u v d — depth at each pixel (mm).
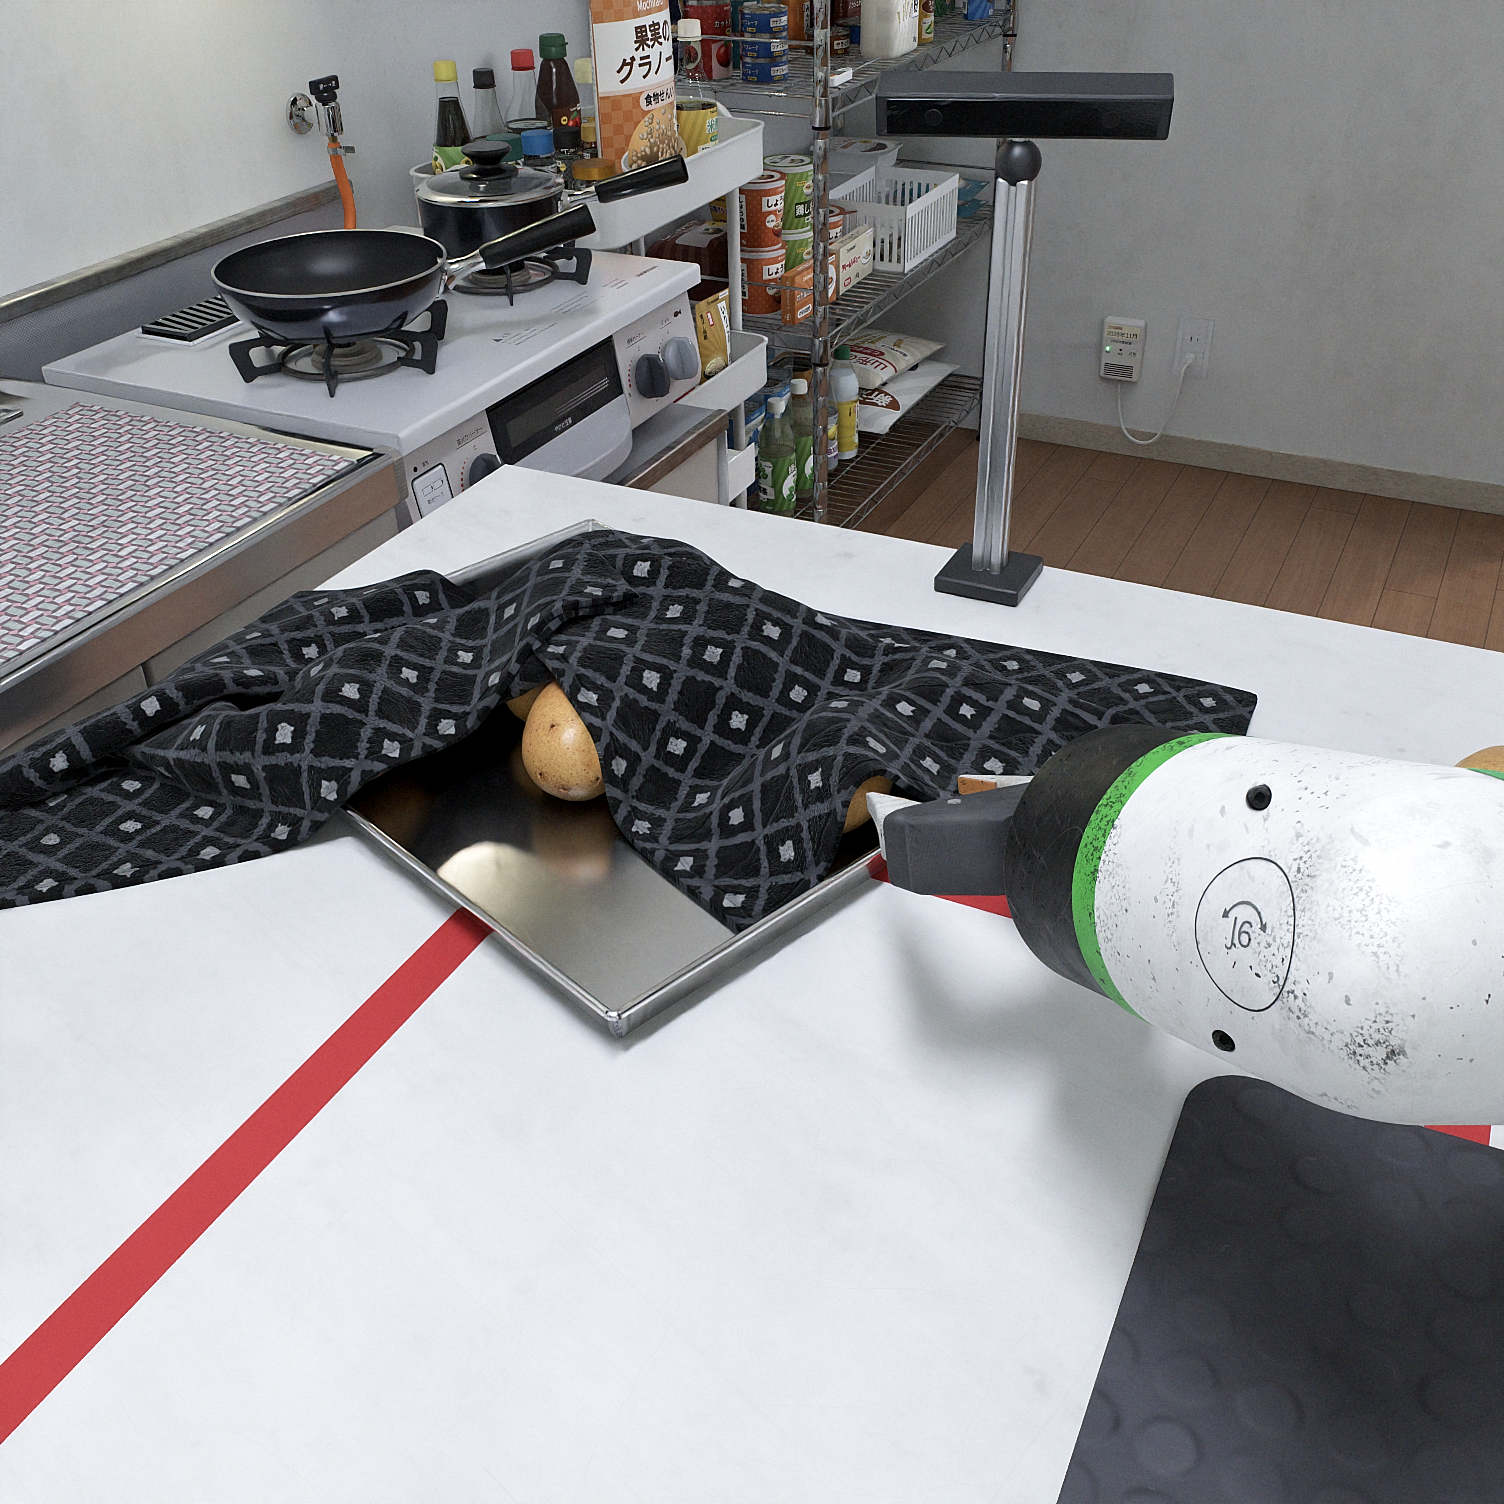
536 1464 535
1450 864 397
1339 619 2689
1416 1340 566
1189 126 2921
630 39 1910
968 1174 639
